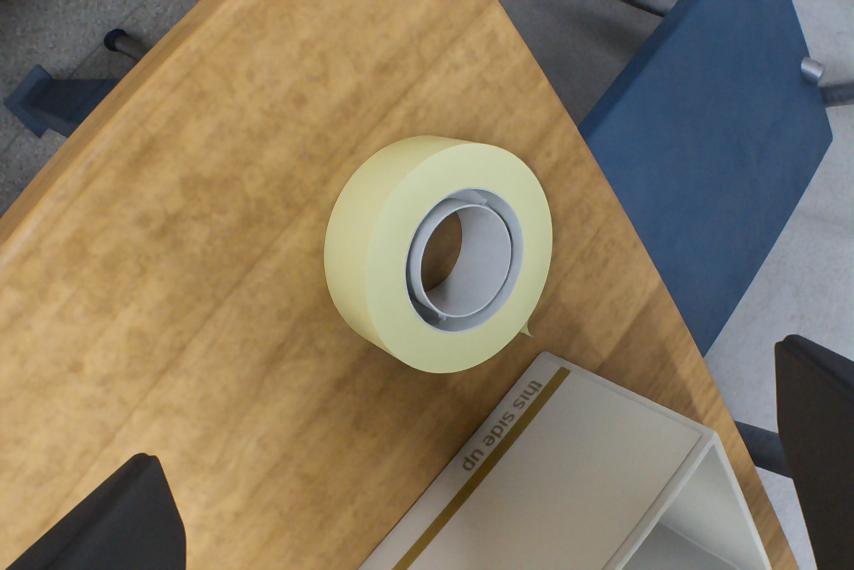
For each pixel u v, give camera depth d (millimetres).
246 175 153
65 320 139
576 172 209
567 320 224
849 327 787
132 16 900
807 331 820
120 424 151
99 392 147
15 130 855
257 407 170
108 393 148
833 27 627
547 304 217
